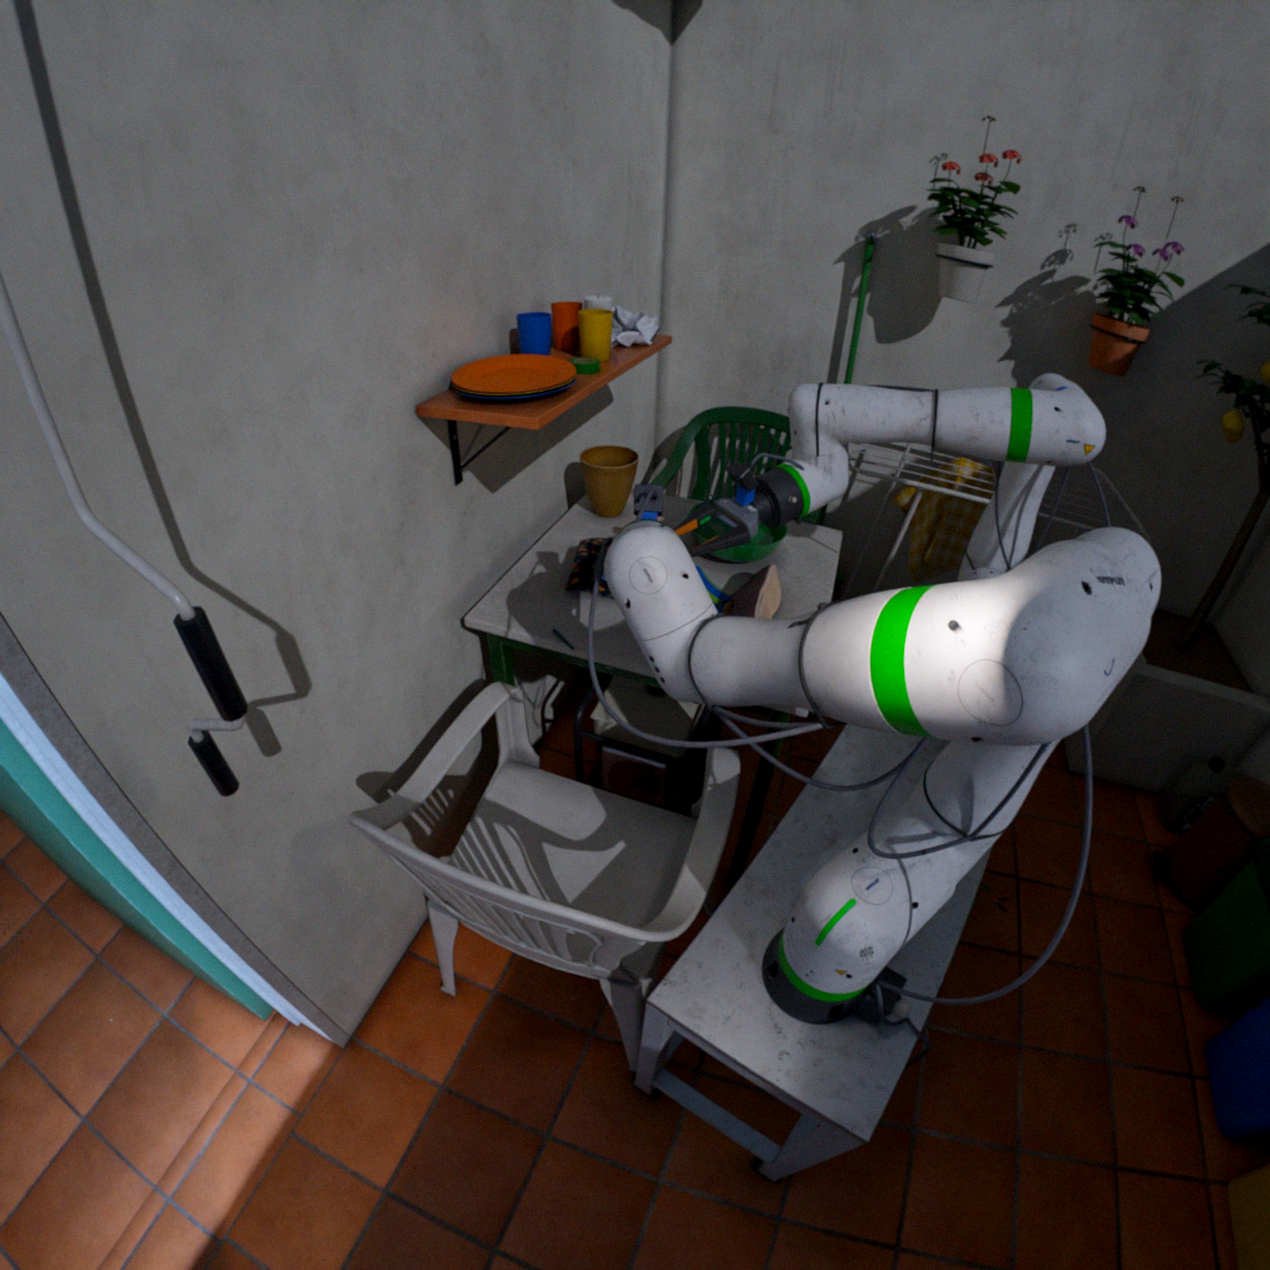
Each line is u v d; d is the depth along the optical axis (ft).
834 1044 2.313
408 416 3.242
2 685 1.630
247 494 2.359
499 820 4.053
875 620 1.544
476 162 3.034
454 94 2.658
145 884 2.566
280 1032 3.869
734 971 2.599
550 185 3.815
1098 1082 3.550
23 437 1.416
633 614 2.392
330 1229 2.869
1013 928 4.679
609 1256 2.906
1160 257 4.397
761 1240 2.975
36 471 1.484
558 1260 2.874
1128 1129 3.238
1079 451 2.723
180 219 1.665
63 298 1.399
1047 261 4.880
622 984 3.175
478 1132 3.487
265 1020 3.892
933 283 5.448
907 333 5.845
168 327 1.780
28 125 1.107
